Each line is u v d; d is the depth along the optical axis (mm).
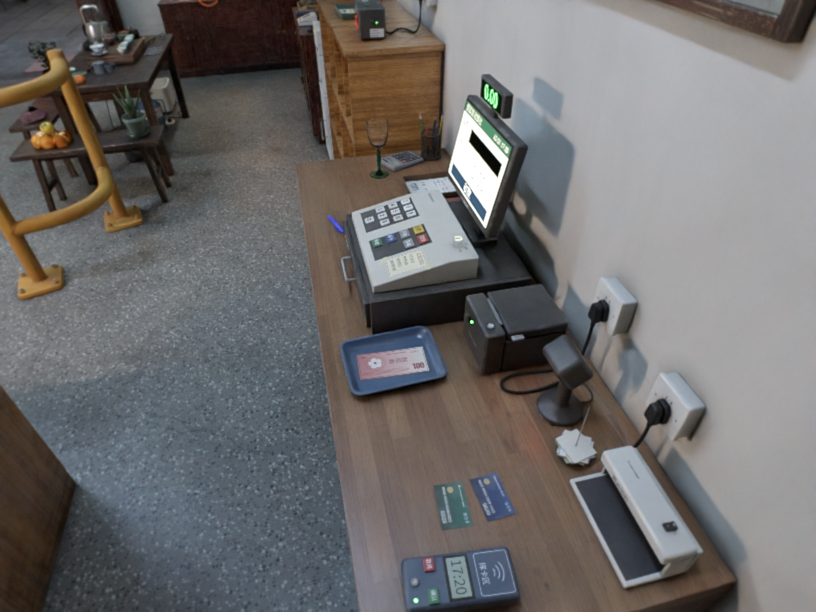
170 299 2790
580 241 1150
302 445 2074
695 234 799
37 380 2350
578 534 875
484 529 885
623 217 978
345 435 1036
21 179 3937
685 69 764
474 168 1255
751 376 731
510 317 1117
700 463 865
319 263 1488
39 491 1697
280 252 3120
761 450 732
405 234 1314
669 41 787
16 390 2304
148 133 3404
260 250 3139
